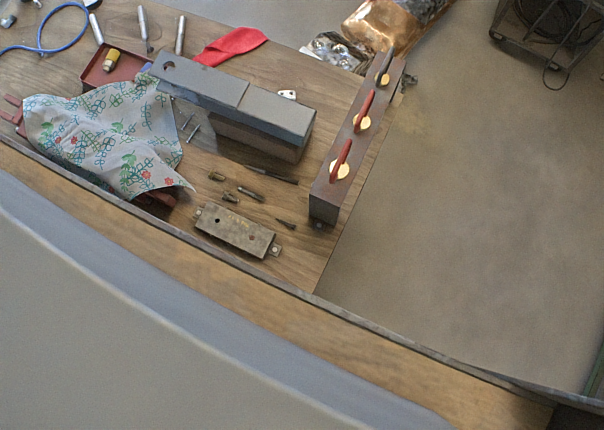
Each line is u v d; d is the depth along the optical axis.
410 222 1.894
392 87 0.858
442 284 1.837
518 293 1.813
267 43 1.087
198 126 1.047
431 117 1.983
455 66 2.032
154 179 0.915
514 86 2.003
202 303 0.175
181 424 0.093
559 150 1.932
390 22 1.593
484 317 1.801
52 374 0.096
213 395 0.094
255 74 1.071
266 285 0.218
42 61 1.114
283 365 0.124
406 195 1.917
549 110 1.974
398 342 0.209
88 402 0.094
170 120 1.054
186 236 0.223
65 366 0.096
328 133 1.034
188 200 1.015
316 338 0.212
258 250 0.958
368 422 0.096
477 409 0.201
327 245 0.984
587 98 1.981
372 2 1.617
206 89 0.880
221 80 0.884
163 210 1.013
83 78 1.084
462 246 1.865
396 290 1.841
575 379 1.718
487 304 1.811
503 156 1.936
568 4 1.922
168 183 0.920
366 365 0.208
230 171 1.025
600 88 1.991
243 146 1.035
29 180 0.234
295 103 0.886
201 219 0.975
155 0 2.173
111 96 1.050
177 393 0.095
